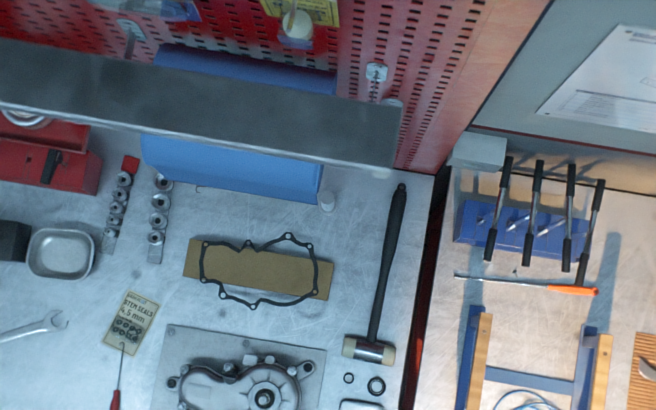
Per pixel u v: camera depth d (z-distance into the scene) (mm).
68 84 598
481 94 1258
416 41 1083
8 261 1881
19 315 1873
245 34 1172
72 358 1864
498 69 1137
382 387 1854
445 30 1029
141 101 597
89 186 1840
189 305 1876
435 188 2310
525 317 1896
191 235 1892
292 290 1845
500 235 1804
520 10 934
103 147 1911
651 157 1614
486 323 1760
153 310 1874
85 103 597
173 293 1879
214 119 596
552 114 1430
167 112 596
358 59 1194
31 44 601
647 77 1185
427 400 1877
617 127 1457
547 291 1902
